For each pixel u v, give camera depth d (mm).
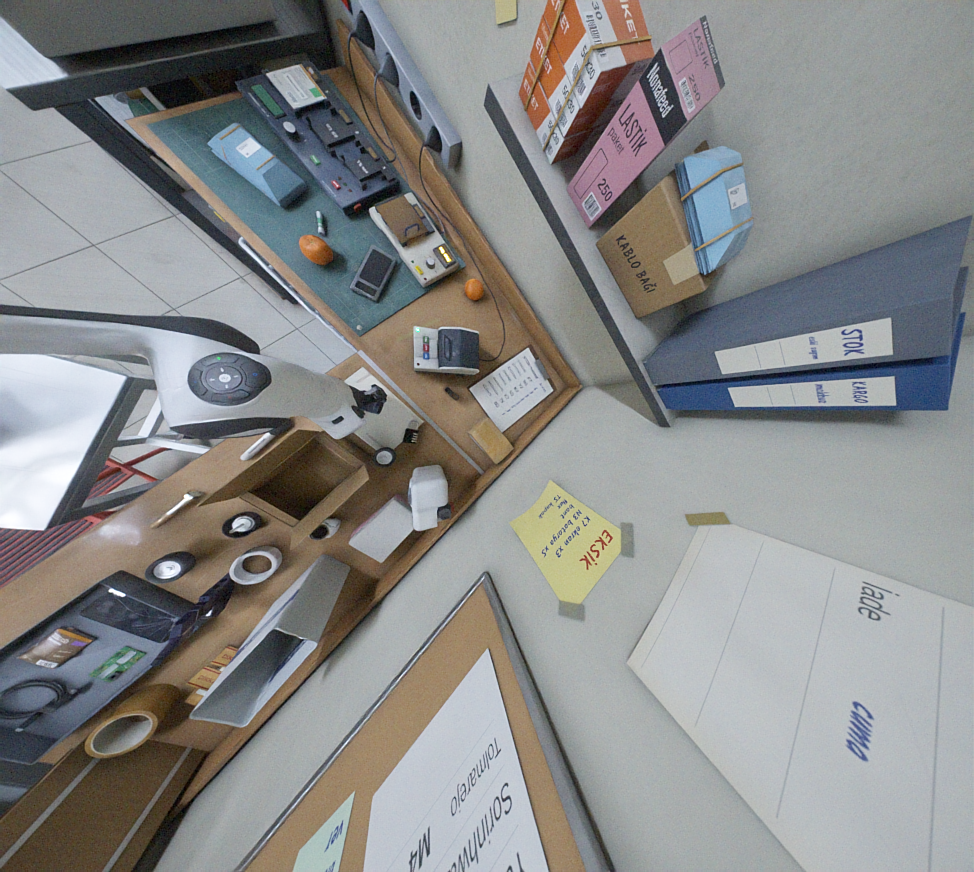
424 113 471
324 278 539
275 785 361
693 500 296
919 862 107
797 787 135
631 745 183
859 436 241
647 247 279
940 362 179
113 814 389
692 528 272
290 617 404
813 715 147
